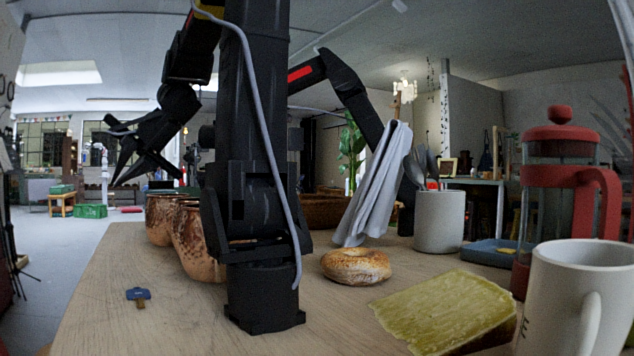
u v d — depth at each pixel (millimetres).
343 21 3423
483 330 218
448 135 4392
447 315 259
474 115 4631
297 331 271
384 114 6577
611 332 106
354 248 458
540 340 137
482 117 4723
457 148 4462
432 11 3000
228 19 290
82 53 3663
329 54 715
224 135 285
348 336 262
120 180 506
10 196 6382
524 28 2998
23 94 4959
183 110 509
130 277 380
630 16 1029
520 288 306
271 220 287
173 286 366
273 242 316
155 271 417
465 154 4296
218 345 237
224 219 272
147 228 563
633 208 1092
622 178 1711
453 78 4415
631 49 938
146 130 495
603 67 3264
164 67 491
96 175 7865
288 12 296
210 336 251
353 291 376
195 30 421
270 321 265
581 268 121
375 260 403
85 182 7722
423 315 274
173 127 512
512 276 329
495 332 218
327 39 3981
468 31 3378
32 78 4523
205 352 223
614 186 211
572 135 265
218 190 282
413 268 466
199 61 479
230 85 277
